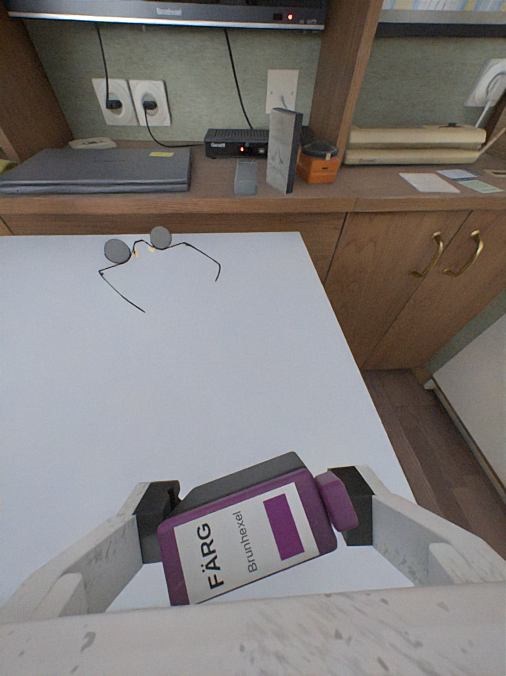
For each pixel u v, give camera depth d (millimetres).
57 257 362
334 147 487
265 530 65
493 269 636
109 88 598
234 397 222
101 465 184
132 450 191
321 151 466
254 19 477
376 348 886
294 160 420
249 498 67
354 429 205
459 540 57
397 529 68
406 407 982
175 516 70
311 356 254
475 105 678
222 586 62
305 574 148
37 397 219
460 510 764
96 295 309
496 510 767
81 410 211
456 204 477
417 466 842
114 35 556
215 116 670
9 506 167
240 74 613
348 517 63
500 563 51
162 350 255
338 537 159
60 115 624
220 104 652
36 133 543
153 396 221
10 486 175
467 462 854
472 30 576
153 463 186
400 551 68
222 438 198
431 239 553
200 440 197
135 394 222
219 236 414
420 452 872
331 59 520
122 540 69
